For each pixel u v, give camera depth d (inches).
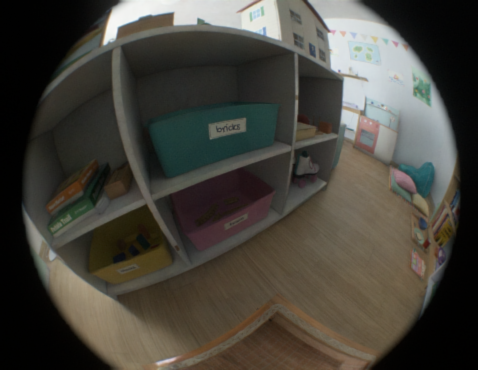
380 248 19.19
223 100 23.59
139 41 4.23
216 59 15.49
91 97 8.90
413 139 32.56
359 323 8.86
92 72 3.81
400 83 23.24
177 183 12.77
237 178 32.94
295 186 34.88
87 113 9.94
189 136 12.23
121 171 12.78
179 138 11.76
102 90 9.57
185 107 20.57
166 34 4.98
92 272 9.57
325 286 17.10
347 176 43.60
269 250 24.65
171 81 16.68
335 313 12.50
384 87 36.70
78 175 8.45
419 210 21.23
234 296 17.92
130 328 9.42
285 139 19.89
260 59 16.00
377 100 46.86
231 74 21.30
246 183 31.27
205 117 12.03
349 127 72.11
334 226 27.18
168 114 18.50
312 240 25.27
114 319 9.29
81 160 12.33
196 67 17.41
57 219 4.99
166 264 18.40
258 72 17.82
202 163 14.70
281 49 11.00
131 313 12.09
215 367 7.07
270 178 26.52
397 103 33.80
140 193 11.75
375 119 50.74
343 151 64.16
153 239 22.89
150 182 13.26
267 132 17.34
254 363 7.82
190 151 13.15
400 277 10.93
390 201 30.18
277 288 18.55
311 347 8.51
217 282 19.93
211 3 30.62
